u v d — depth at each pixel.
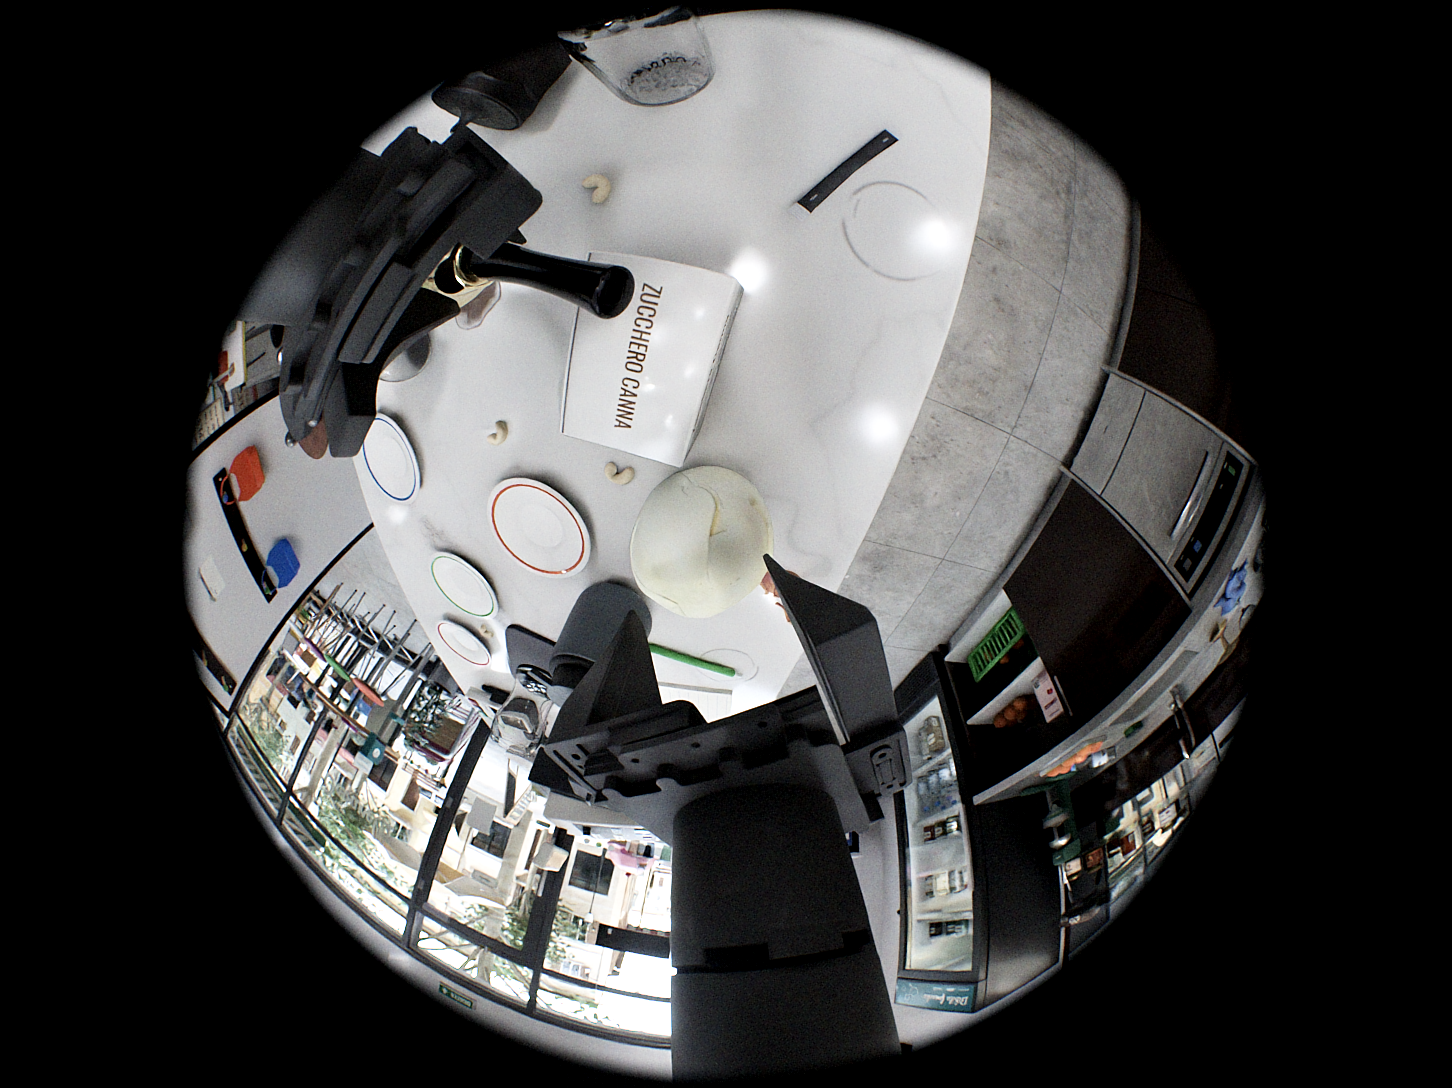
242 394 0.618
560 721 0.117
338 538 1.094
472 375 0.246
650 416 0.191
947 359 0.937
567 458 0.289
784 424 0.255
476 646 0.498
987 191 0.545
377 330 0.050
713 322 0.158
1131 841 0.344
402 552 0.396
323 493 0.954
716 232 0.178
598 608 0.322
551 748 0.108
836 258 0.180
